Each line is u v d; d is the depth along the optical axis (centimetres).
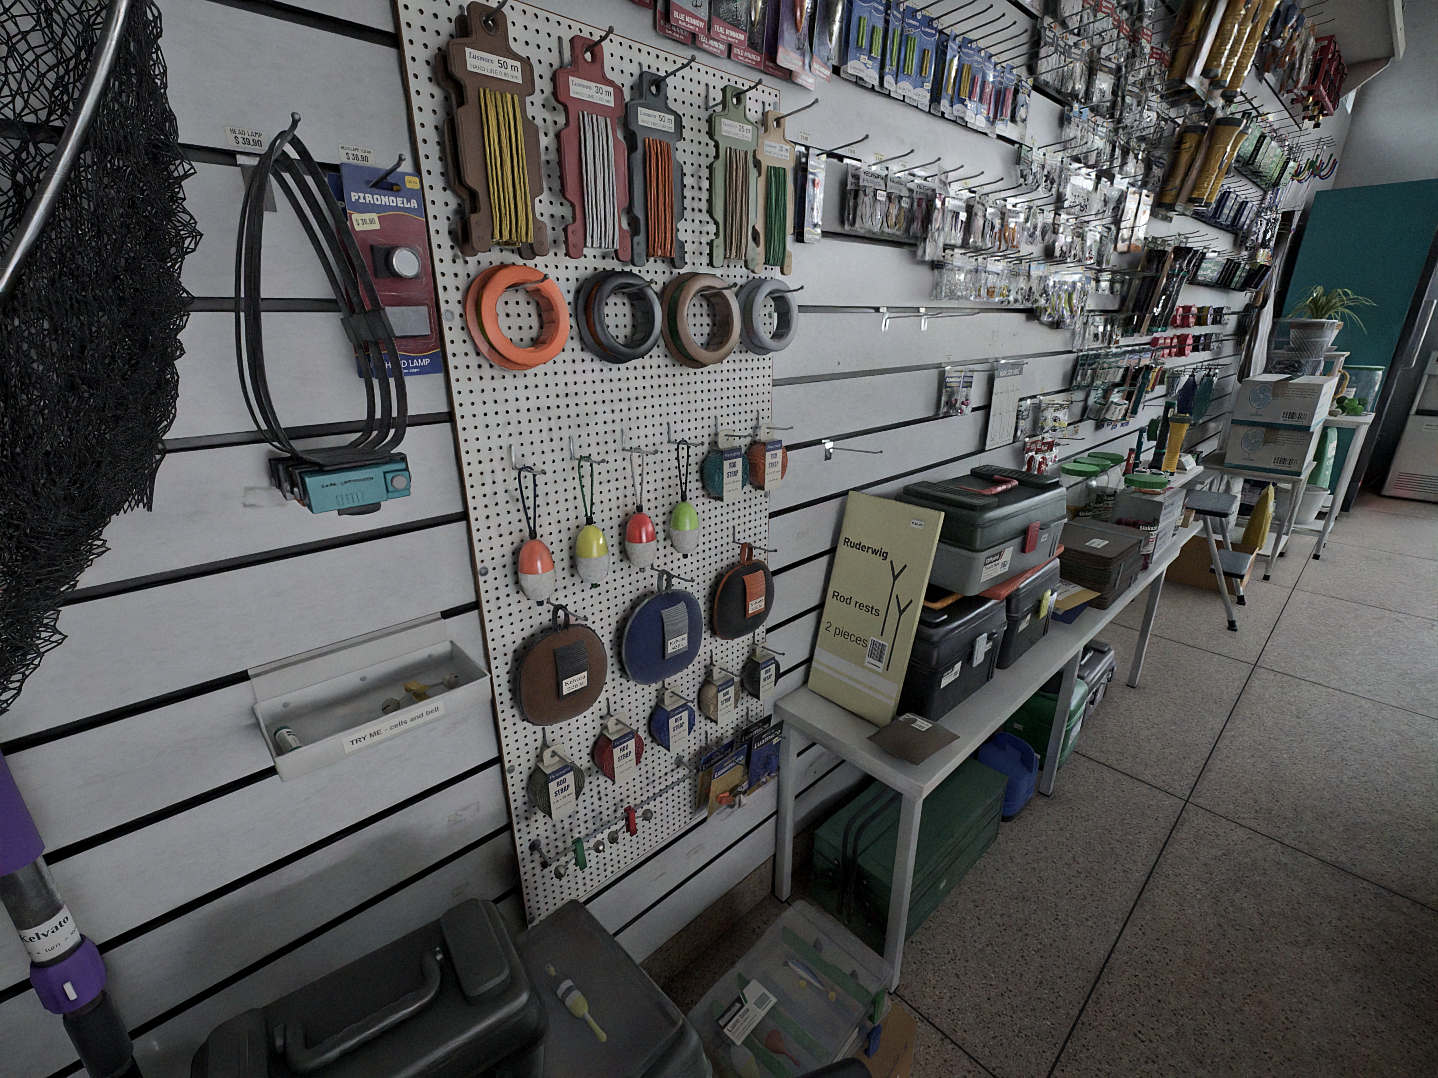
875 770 105.6
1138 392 209.7
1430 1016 114.7
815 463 111.9
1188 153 184.0
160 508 52.4
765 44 81.2
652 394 81.8
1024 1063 107.7
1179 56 170.0
